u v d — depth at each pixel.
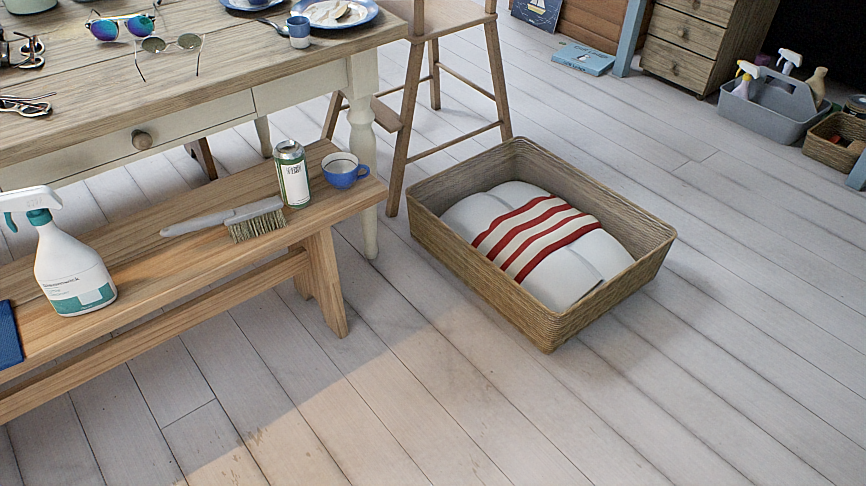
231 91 1.194
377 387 1.534
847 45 2.578
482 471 1.373
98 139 1.144
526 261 1.708
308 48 1.274
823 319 1.719
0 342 1.057
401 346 1.630
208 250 1.249
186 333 1.654
